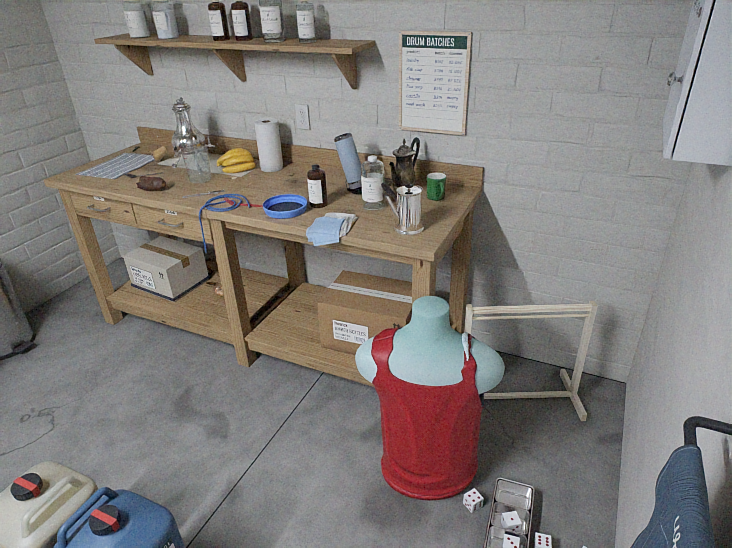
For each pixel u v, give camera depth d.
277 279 3.040
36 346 2.884
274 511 1.977
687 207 1.826
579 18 1.865
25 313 3.163
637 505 1.569
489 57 2.055
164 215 2.390
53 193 3.176
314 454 2.197
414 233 1.941
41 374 2.685
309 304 2.815
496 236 2.411
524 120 2.113
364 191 2.114
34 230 3.110
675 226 2.010
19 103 2.892
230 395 2.511
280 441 2.262
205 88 2.705
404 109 2.292
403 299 2.357
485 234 2.430
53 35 2.972
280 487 2.066
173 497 2.043
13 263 3.035
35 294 3.195
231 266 2.381
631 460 1.860
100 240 3.540
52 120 3.084
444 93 2.184
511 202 2.301
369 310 2.293
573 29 1.889
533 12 1.917
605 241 2.209
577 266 2.315
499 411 2.367
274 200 2.220
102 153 3.278
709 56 1.197
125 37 2.576
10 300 2.748
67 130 3.175
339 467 2.137
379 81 2.294
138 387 2.579
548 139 2.108
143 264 2.841
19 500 1.494
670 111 1.413
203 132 2.850
